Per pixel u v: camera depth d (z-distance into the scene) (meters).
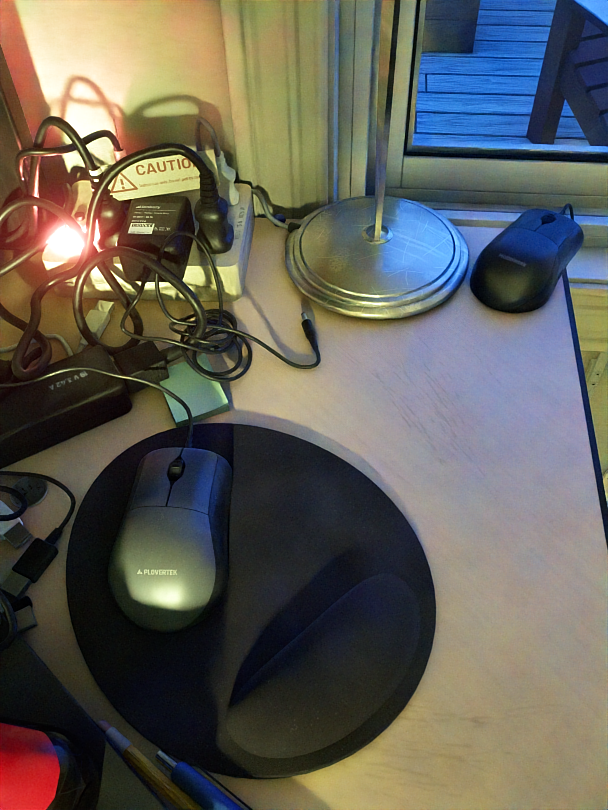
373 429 0.511
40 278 0.616
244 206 0.610
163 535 0.413
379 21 0.631
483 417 0.515
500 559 0.448
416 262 0.584
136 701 0.397
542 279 0.562
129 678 0.405
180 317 0.583
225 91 0.594
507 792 0.370
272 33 0.544
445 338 0.562
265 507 0.470
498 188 0.745
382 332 0.568
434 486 0.481
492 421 0.512
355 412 0.520
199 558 0.412
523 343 0.557
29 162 0.569
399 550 0.449
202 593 0.412
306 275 0.588
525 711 0.393
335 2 0.534
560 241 0.585
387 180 0.750
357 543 0.452
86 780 0.316
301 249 0.605
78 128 0.633
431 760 0.379
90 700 0.402
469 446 0.500
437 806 0.366
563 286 0.595
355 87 0.629
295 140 0.608
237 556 0.449
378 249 0.590
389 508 0.467
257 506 0.470
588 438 0.502
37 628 0.428
